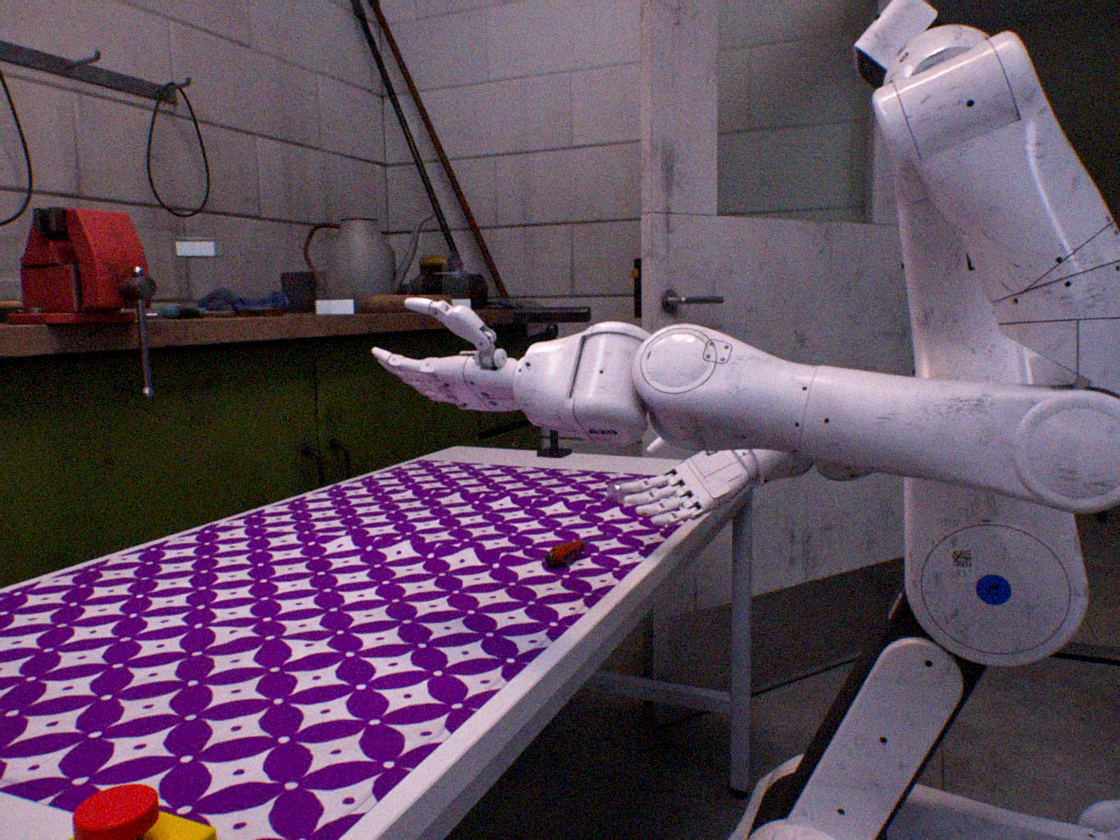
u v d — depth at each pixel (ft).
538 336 8.924
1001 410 2.001
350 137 9.703
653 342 2.386
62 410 4.310
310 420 6.050
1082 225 1.900
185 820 1.530
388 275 7.771
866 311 7.612
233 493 5.398
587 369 2.471
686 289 6.501
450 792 2.031
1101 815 3.169
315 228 7.868
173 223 7.482
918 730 2.851
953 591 2.650
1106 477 1.907
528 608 3.048
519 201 9.682
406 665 2.579
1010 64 1.922
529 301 9.008
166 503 4.922
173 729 2.213
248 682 2.483
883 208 7.600
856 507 7.799
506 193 9.736
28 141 6.262
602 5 9.025
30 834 1.783
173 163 7.461
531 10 9.352
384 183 10.334
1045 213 1.913
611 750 6.495
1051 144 1.912
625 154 9.115
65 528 4.347
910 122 2.017
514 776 6.159
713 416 2.279
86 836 1.382
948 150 1.990
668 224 6.350
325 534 3.987
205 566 3.605
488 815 5.695
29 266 4.232
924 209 2.624
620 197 9.195
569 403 2.445
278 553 3.779
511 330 9.058
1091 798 5.777
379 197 10.250
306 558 3.697
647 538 3.923
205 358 5.152
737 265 6.751
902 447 2.110
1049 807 5.683
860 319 7.580
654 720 6.750
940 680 2.802
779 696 7.333
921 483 2.653
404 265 7.837
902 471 2.158
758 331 6.939
